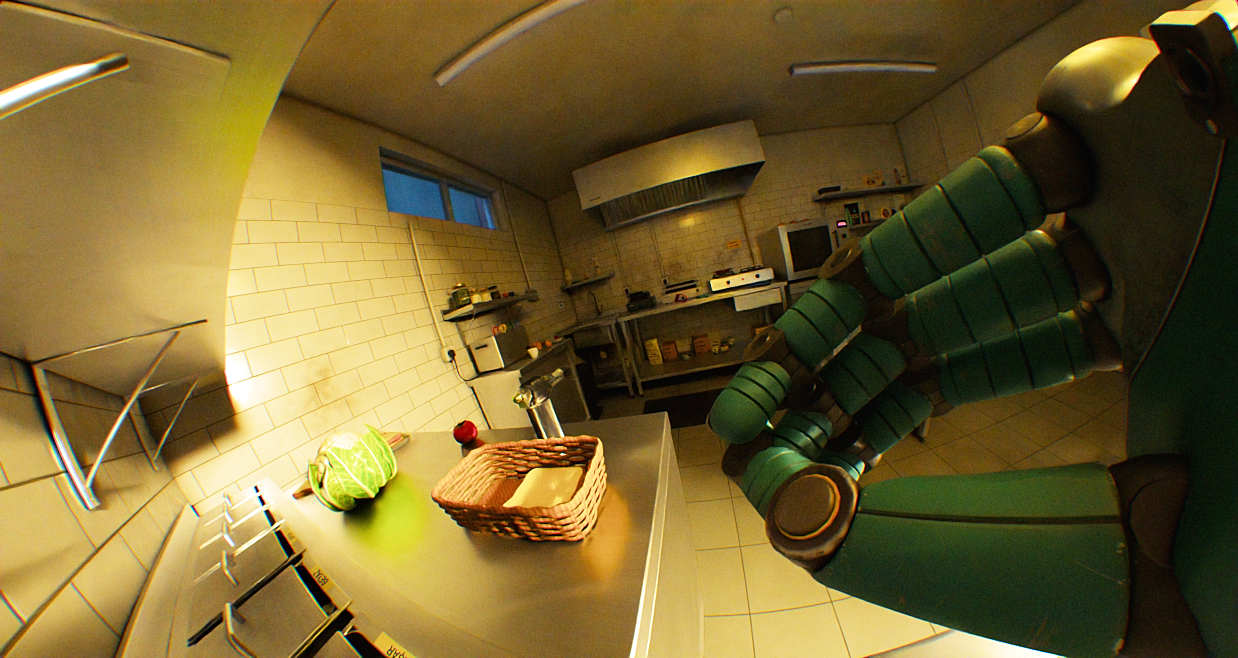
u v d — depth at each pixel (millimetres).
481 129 1378
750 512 1056
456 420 1347
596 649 140
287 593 103
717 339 3071
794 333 98
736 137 1714
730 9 747
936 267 55
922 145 1527
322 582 129
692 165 1870
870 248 74
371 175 943
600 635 151
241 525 185
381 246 1025
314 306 701
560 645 145
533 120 1476
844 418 99
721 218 2674
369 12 369
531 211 2667
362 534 290
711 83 1390
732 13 772
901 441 1008
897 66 889
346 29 376
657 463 369
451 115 1138
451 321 1453
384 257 1042
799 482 71
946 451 787
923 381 81
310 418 631
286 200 560
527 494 320
